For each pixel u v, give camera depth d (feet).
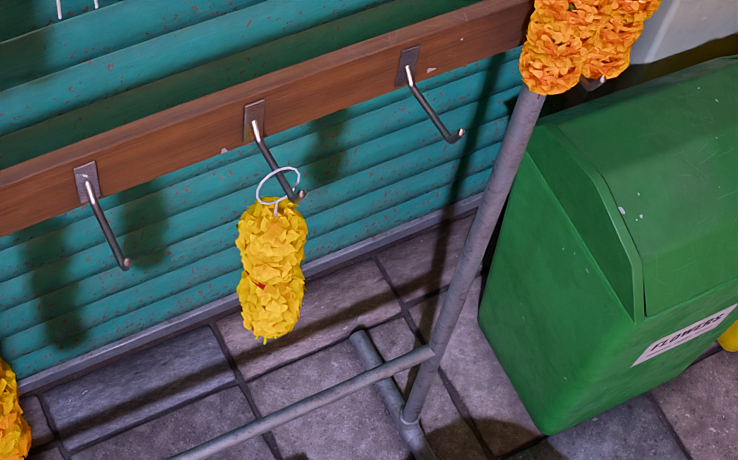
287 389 6.005
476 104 5.742
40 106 4.057
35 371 5.727
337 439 5.898
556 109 6.177
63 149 2.515
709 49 5.912
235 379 6.007
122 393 5.886
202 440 5.812
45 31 3.802
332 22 4.592
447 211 6.526
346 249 6.330
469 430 5.997
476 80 5.515
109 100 4.294
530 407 5.999
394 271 6.418
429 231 6.577
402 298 6.344
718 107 4.759
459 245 6.548
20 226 2.610
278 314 3.154
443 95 5.461
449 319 4.786
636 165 4.515
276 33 4.402
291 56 4.582
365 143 5.540
